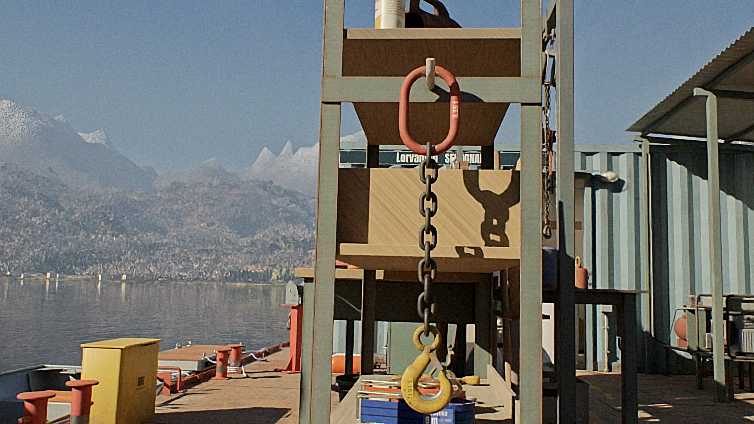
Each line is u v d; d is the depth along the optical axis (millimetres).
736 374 6919
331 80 1295
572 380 2566
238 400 4672
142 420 3831
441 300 2639
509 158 7361
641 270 7153
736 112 6202
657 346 7017
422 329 1182
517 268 2142
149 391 3920
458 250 1248
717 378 5231
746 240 7086
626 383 2650
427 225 1191
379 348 7278
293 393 5044
